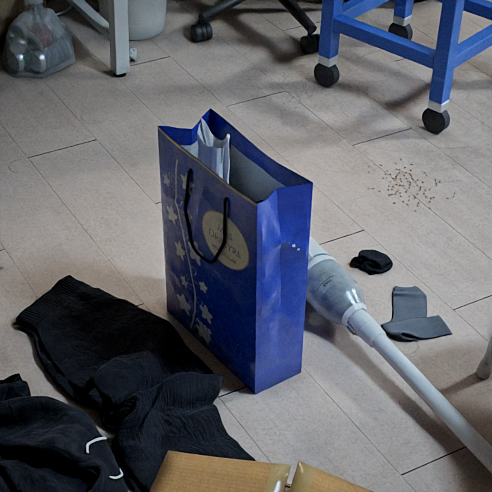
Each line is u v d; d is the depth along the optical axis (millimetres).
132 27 3275
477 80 3169
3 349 2249
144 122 2945
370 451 2058
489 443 2080
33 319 2286
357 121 2974
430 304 2390
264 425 2103
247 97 3060
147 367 2115
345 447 2064
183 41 3311
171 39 3320
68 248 2514
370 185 2738
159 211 2633
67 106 3002
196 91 3079
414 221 2625
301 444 2068
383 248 2541
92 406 2131
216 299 2123
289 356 2168
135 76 3138
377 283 2442
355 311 2240
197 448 2024
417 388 2112
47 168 2765
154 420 2043
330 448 2061
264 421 2111
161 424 2051
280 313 2087
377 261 2459
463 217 2643
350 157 2835
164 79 3128
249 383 2166
